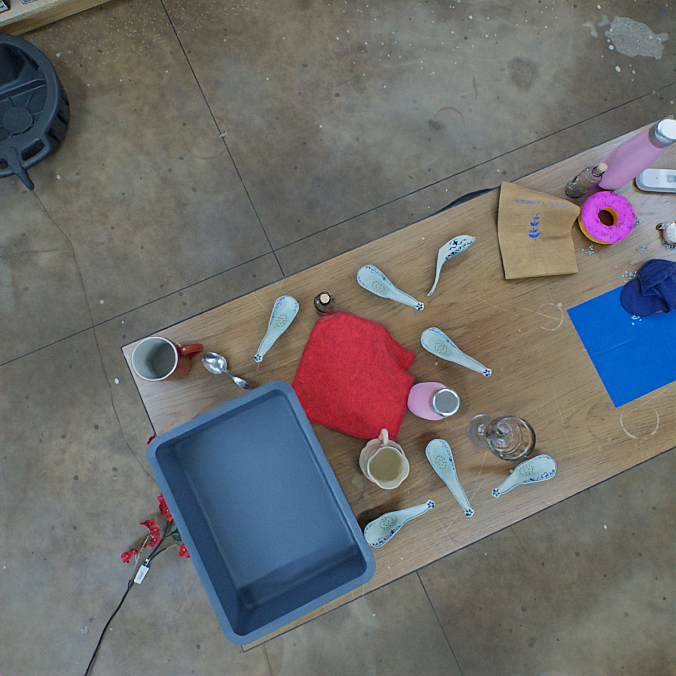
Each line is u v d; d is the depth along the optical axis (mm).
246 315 904
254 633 764
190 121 1729
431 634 1541
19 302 1641
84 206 1685
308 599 780
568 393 899
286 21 1782
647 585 1572
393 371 869
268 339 870
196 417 802
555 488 878
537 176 948
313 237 1688
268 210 1696
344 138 1733
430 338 900
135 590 1540
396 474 857
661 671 1542
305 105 1745
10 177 1692
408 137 1738
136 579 1526
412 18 1794
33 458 1581
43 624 1522
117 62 1750
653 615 1561
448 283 919
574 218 897
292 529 857
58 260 1660
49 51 1750
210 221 1687
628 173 873
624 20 1810
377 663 1528
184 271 1664
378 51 1775
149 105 1733
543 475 866
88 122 1721
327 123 1738
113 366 1622
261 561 849
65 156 1705
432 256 924
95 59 1750
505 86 1769
